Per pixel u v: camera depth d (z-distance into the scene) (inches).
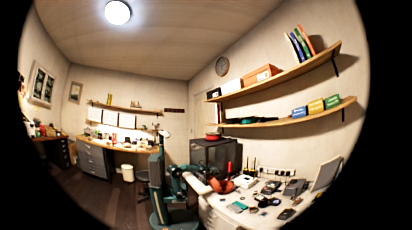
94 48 52.35
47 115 21.81
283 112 26.85
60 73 46.59
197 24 44.55
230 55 58.70
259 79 30.66
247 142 37.14
